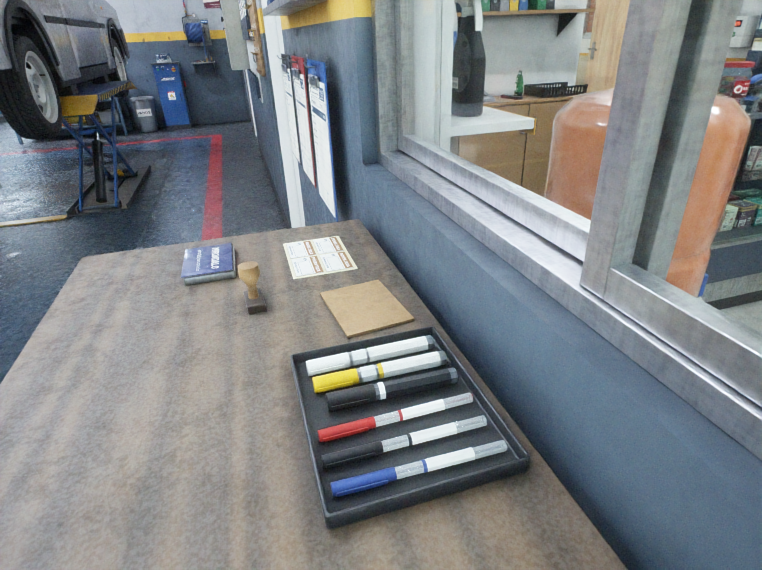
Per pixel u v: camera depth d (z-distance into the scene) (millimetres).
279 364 531
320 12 1069
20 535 356
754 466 267
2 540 353
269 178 4633
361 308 625
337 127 1102
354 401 452
